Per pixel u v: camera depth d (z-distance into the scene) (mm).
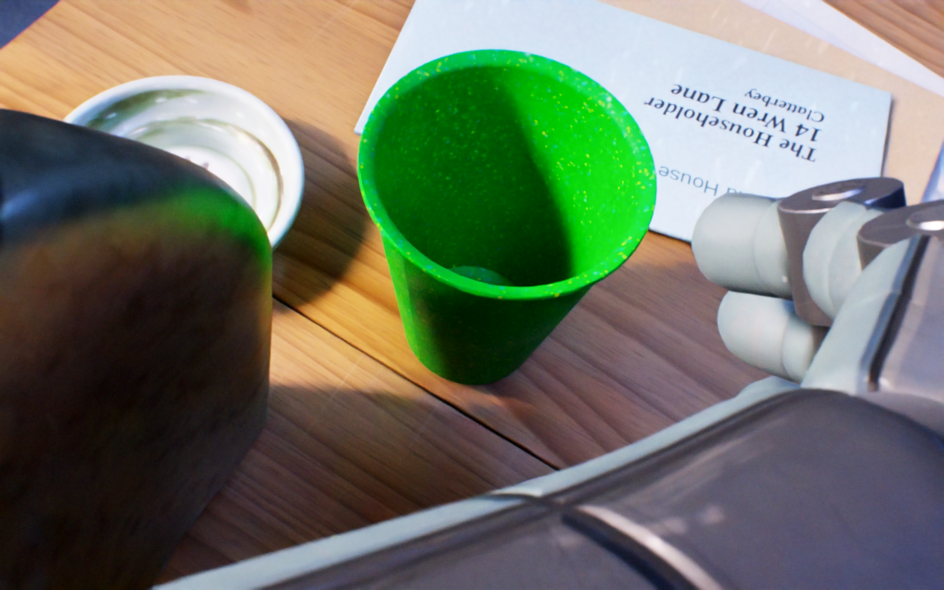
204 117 359
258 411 293
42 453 176
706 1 432
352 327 339
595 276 240
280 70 391
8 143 158
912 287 73
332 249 353
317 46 400
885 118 408
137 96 351
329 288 345
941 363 62
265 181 351
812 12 447
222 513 301
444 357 304
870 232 91
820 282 103
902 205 108
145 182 178
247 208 211
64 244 160
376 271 351
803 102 407
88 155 168
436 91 272
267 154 354
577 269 300
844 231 101
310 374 328
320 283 346
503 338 275
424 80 266
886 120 407
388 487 312
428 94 271
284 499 306
